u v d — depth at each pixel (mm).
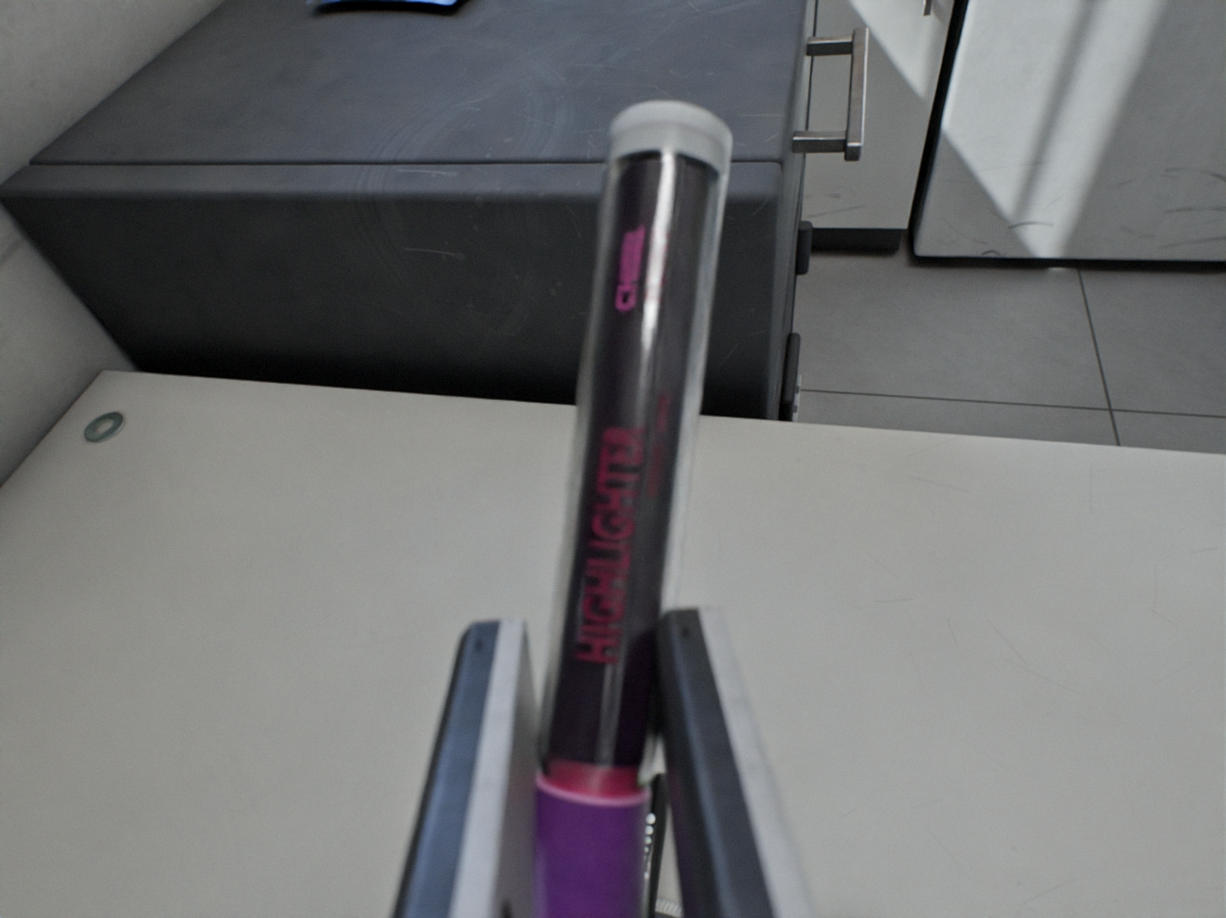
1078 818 271
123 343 524
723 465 391
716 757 77
